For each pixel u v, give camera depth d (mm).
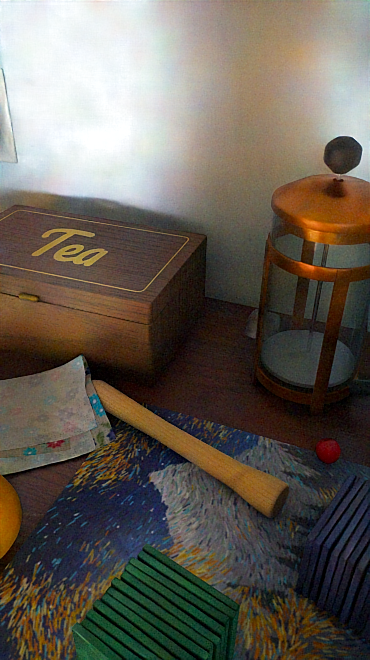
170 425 449
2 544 344
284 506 408
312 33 504
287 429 480
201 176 622
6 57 638
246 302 688
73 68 613
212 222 647
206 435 469
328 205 400
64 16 586
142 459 445
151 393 519
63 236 586
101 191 685
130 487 421
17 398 503
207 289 700
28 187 726
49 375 521
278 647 323
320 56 511
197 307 616
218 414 496
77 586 354
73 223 617
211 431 473
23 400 502
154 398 513
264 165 587
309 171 571
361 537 324
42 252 553
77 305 502
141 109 607
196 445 429
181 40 552
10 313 540
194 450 427
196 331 608
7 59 639
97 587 354
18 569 364
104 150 652
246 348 582
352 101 521
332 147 402
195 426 478
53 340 538
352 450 460
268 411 500
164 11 544
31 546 378
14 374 541
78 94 627
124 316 489
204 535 387
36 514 404
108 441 454
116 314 491
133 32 567
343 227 392
